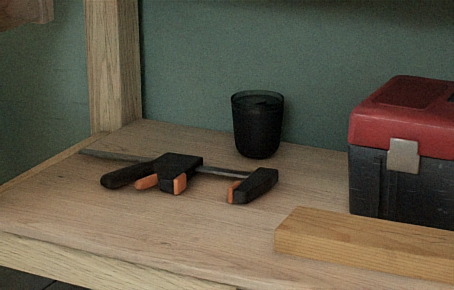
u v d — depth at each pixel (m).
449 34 1.705
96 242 1.493
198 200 1.626
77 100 2.106
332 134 1.871
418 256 1.368
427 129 1.453
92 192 1.658
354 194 1.546
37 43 2.100
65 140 2.157
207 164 1.763
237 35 1.886
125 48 1.901
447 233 1.426
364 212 1.551
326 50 1.817
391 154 1.484
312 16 1.806
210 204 1.612
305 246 1.433
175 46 1.954
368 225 1.453
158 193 1.652
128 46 1.909
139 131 1.914
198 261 1.436
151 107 2.029
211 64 1.933
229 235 1.511
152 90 2.014
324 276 1.392
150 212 1.586
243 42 1.886
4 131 2.226
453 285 1.363
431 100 1.524
